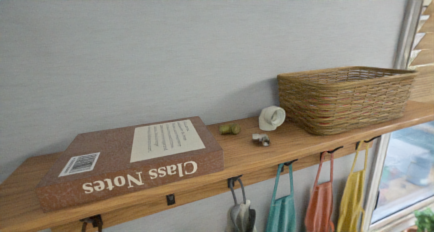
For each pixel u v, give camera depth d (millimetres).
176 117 534
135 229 582
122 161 327
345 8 631
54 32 397
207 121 569
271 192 740
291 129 517
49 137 443
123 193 315
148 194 325
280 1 547
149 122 512
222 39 520
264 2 532
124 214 535
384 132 511
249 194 704
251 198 713
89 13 408
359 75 670
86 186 294
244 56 554
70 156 349
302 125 507
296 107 515
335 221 949
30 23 381
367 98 479
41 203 281
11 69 390
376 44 722
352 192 846
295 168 721
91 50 426
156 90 497
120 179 307
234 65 551
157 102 505
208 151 347
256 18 537
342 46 669
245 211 602
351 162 865
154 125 469
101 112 466
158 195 332
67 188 286
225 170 367
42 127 433
